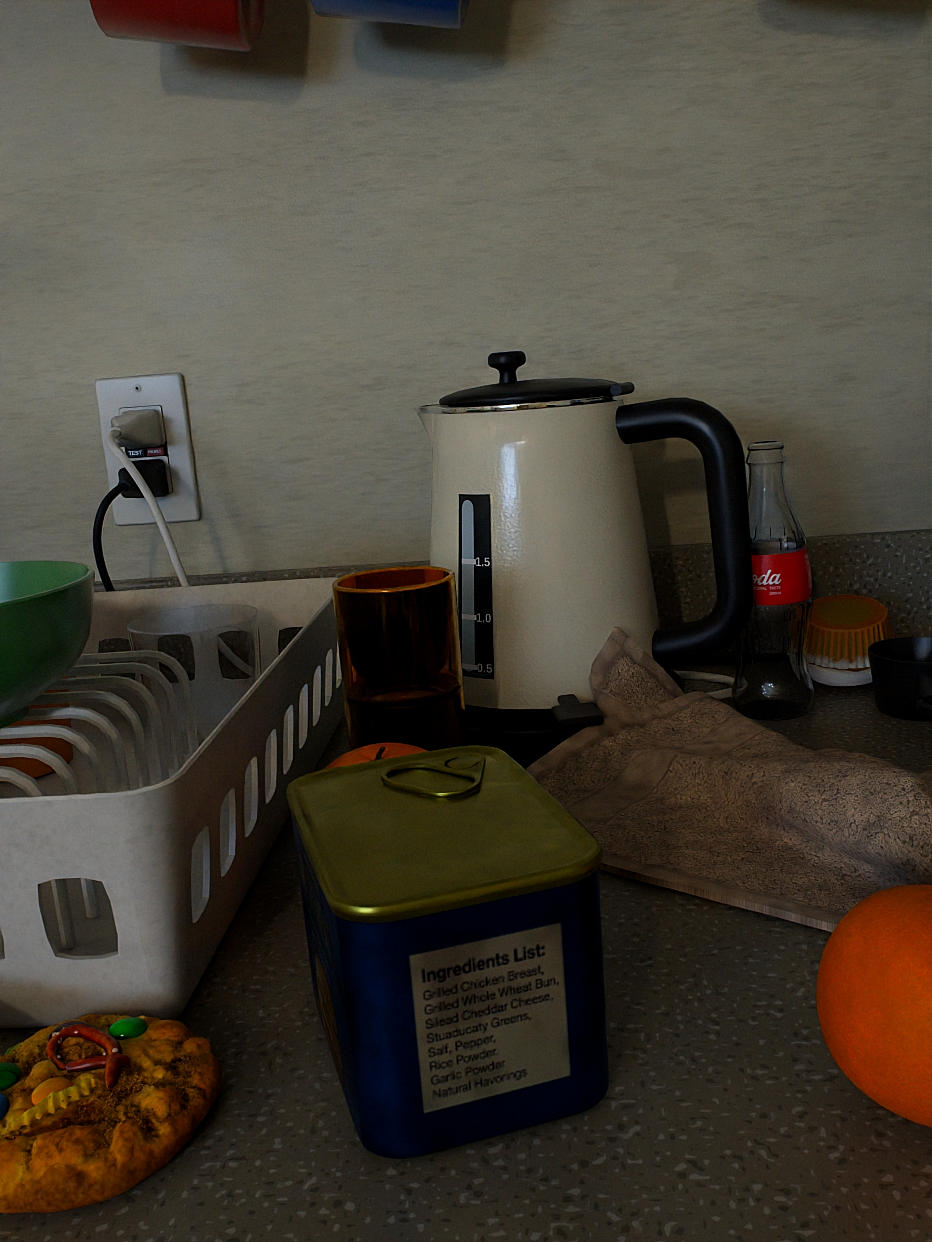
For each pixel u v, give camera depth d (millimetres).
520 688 671
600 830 559
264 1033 418
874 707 728
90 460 888
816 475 848
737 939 458
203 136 827
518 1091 346
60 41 820
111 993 421
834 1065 374
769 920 471
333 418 866
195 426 875
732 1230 308
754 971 434
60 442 887
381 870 346
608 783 616
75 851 401
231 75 816
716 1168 332
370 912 320
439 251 832
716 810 565
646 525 866
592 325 836
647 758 622
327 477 876
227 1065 400
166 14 709
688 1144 343
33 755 496
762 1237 305
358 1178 339
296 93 815
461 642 687
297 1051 405
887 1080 321
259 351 859
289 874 551
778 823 528
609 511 671
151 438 857
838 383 831
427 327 845
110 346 867
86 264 854
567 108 804
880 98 787
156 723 607
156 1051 382
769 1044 388
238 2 701
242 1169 347
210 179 833
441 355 849
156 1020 406
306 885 395
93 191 842
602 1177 332
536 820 374
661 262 822
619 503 677
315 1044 409
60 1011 425
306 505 883
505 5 792
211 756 447
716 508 664
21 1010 426
